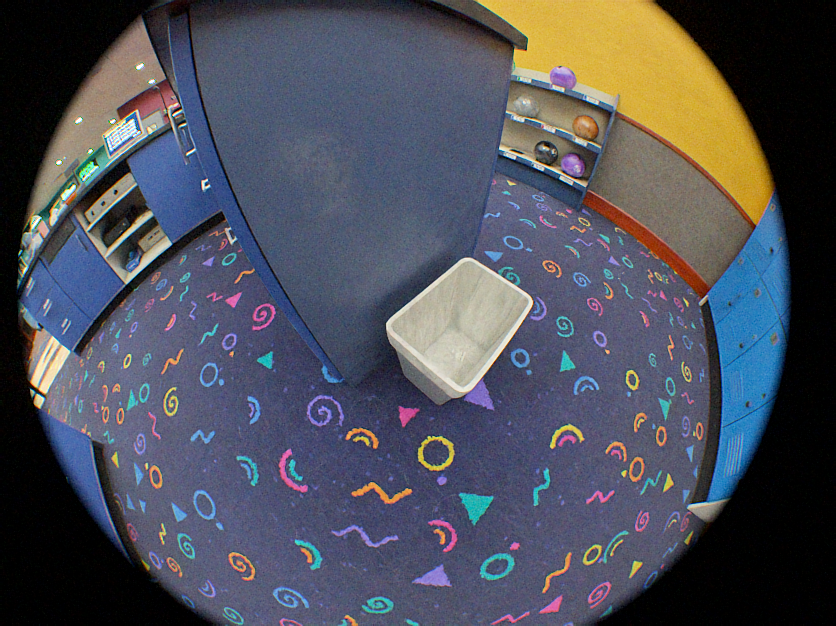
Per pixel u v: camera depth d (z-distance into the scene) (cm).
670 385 55.5
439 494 47.7
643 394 57.1
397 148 28.4
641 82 51.9
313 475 50.1
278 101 14.3
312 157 21.0
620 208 131.0
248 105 12.6
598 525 29.6
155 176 74.5
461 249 67.1
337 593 23.3
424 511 44.4
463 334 79.8
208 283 97.7
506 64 29.2
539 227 125.9
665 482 28.0
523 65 111.5
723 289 54.0
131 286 98.2
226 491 40.8
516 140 167.4
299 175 21.3
